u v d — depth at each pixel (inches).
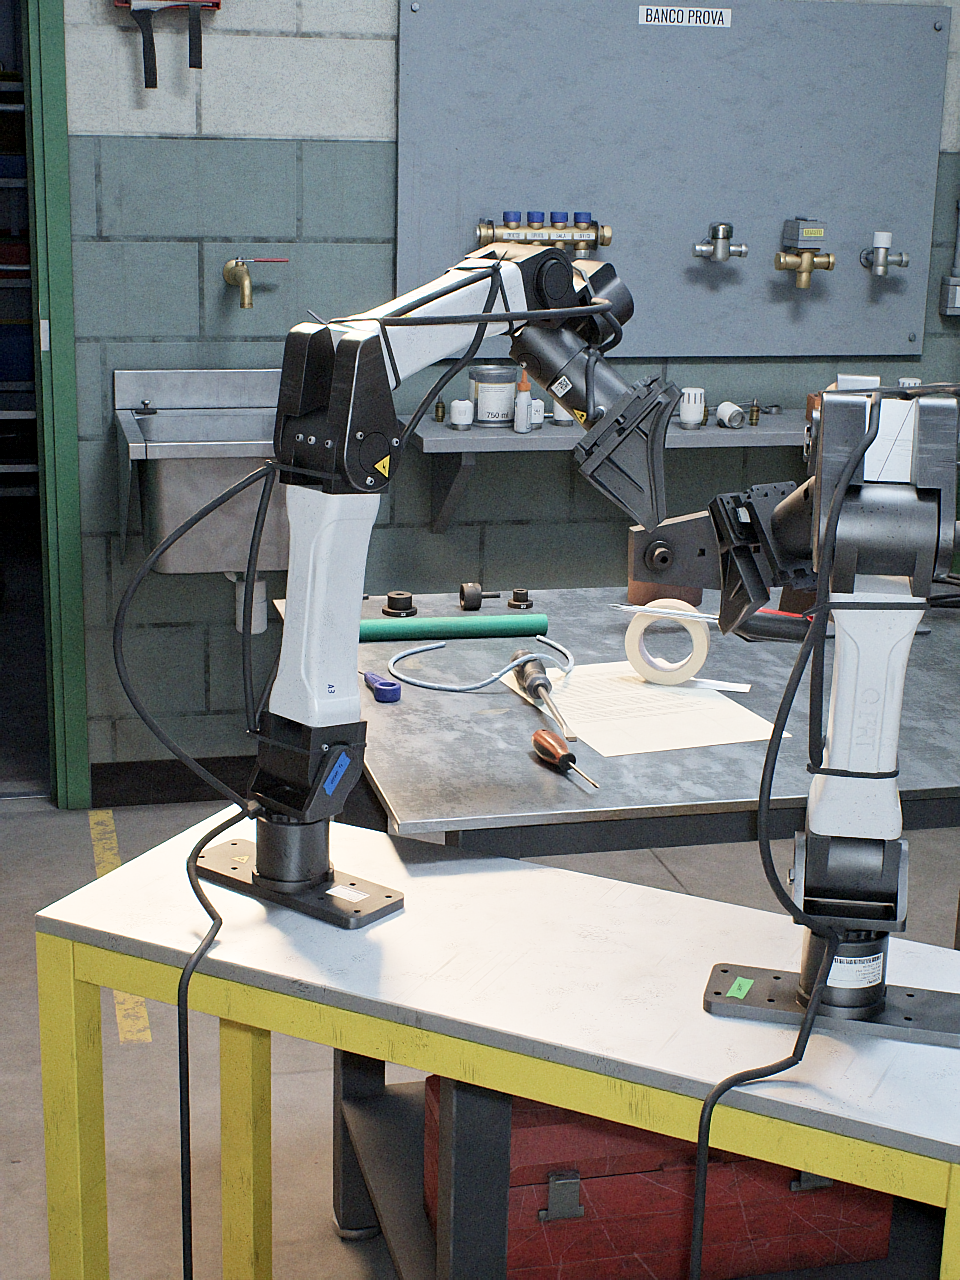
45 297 149.99
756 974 57.80
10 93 278.61
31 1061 119.00
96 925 61.06
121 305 151.54
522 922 62.06
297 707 62.37
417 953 59.60
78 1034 62.47
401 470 160.61
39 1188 105.16
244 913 62.23
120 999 127.45
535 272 64.86
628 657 82.80
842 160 161.81
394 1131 95.71
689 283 161.47
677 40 155.74
